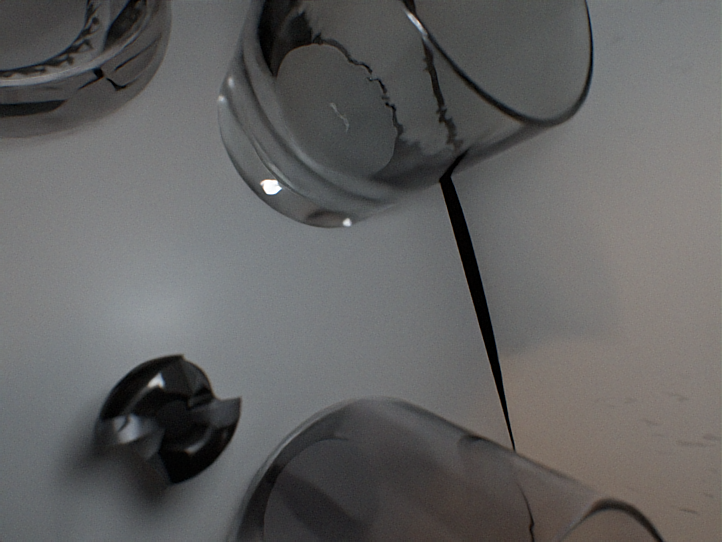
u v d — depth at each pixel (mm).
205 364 121
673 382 138
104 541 100
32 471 95
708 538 135
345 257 158
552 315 174
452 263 194
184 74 132
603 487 163
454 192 562
